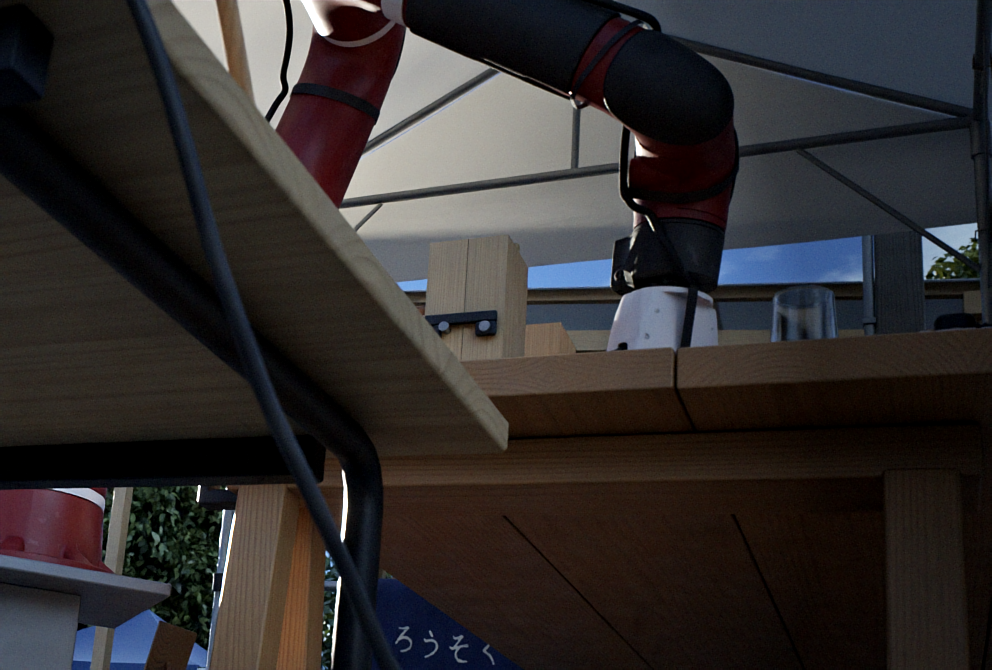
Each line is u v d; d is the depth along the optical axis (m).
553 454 1.018
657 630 1.647
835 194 2.642
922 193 2.558
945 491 0.877
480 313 1.198
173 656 4.450
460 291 1.223
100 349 0.714
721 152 1.255
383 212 3.136
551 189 2.937
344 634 0.752
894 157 2.605
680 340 1.281
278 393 0.674
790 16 2.548
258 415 0.783
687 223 1.284
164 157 0.509
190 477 0.836
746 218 2.715
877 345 0.849
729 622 1.553
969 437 0.884
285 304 0.626
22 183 0.492
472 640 2.665
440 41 1.331
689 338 1.277
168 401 0.781
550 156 2.963
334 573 38.818
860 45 2.522
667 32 2.873
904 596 0.863
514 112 3.043
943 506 0.874
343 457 0.759
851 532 1.158
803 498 0.966
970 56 2.382
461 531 1.326
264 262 0.586
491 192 3.010
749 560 1.287
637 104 1.211
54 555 1.288
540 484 1.018
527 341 1.395
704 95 1.192
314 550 1.166
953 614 0.845
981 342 0.821
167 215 0.555
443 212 3.058
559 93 1.272
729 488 0.967
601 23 1.226
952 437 0.889
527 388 0.952
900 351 0.842
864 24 2.446
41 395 0.801
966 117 2.522
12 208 0.568
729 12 2.656
